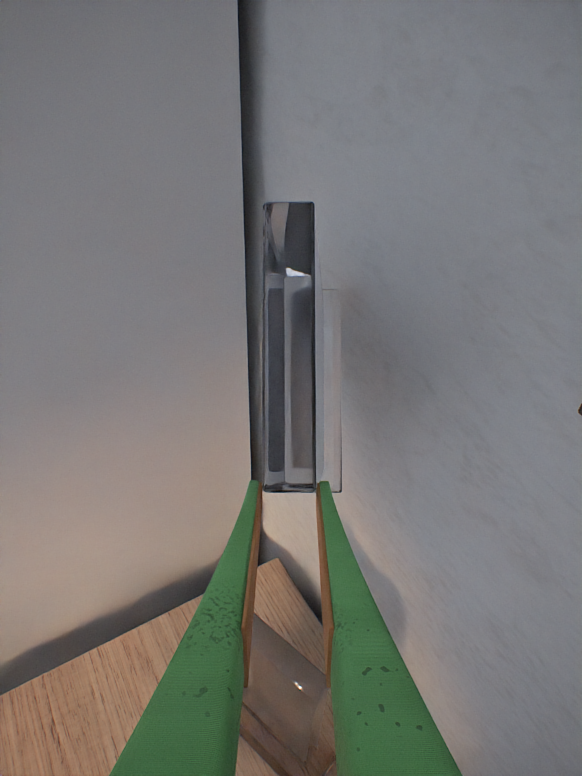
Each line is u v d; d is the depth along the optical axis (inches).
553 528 11.12
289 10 13.33
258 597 24.48
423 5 9.86
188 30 13.57
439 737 4.05
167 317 18.21
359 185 13.10
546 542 11.42
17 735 19.96
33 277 15.13
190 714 4.18
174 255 17.00
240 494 26.34
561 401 9.96
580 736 12.42
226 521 27.06
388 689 4.42
